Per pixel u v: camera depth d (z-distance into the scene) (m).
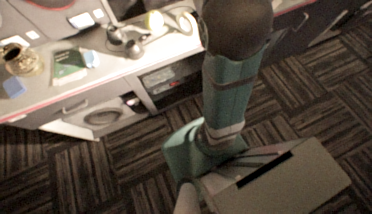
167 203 1.302
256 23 0.168
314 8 1.036
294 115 1.551
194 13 0.860
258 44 0.188
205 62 0.257
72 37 0.838
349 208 1.247
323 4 1.041
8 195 1.365
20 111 0.695
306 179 0.264
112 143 1.507
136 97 1.192
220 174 0.411
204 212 1.269
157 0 0.850
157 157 1.444
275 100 1.618
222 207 0.252
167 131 1.533
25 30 0.710
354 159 1.381
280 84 1.687
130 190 1.348
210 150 0.477
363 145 1.423
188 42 0.798
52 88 0.721
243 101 0.290
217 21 0.175
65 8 0.701
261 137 1.481
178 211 0.228
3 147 1.527
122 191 1.347
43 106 0.750
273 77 1.722
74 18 0.740
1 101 0.704
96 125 1.369
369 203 1.255
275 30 1.070
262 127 1.516
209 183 0.375
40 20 0.701
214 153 0.501
